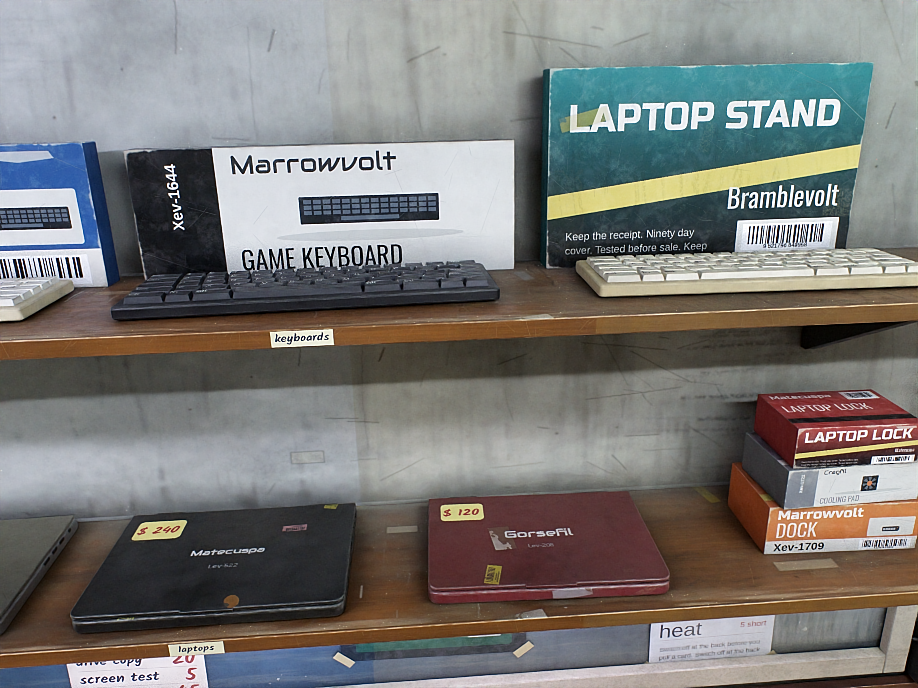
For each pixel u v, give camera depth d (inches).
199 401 38.97
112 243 34.61
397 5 33.43
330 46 33.78
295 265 34.78
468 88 34.83
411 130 35.26
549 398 40.44
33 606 33.62
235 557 35.21
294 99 34.41
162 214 33.49
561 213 34.87
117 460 39.73
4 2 32.22
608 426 41.29
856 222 38.44
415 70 34.39
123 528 39.71
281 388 39.08
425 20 33.72
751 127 34.35
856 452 34.47
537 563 34.23
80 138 34.27
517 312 28.44
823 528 35.81
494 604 33.05
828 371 41.19
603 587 33.00
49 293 30.78
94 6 32.53
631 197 34.92
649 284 29.89
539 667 46.54
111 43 33.06
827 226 36.28
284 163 33.22
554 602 33.09
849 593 33.24
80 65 33.26
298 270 32.55
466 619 32.13
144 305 28.28
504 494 42.22
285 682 45.44
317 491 41.26
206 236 33.98
